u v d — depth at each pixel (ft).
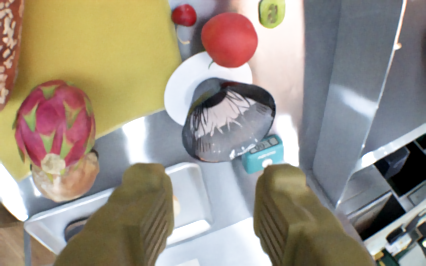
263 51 1.324
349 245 0.267
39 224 1.545
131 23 1.017
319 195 2.154
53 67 1.006
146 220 0.319
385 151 2.634
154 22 1.048
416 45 1.692
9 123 1.070
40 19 0.866
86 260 0.244
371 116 1.365
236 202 2.150
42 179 1.114
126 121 1.309
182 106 1.280
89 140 0.924
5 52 0.696
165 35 1.101
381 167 7.892
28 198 1.393
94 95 1.160
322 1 1.235
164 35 1.099
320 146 1.992
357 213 6.689
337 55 1.471
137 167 0.383
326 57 1.488
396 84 1.904
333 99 1.657
